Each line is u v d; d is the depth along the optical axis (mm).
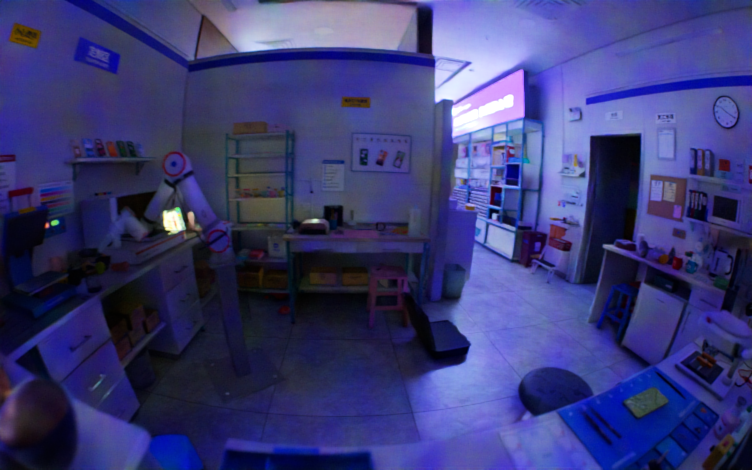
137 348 1182
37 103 631
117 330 1050
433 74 2550
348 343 2075
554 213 3712
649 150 1927
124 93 1412
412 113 2631
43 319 557
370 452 385
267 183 2652
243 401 1362
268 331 2150
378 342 2105
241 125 2262
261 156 2469
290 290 2237
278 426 1226
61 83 770
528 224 4121
